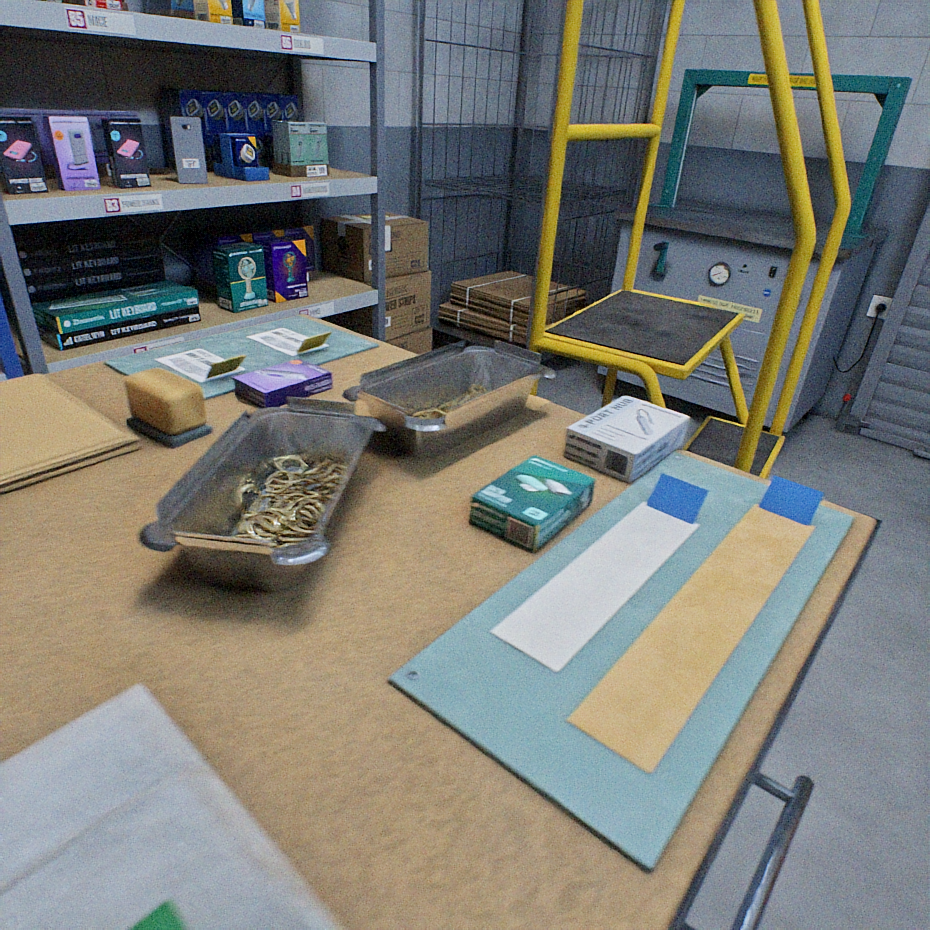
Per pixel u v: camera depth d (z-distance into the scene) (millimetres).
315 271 2478
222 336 836
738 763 340
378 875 281
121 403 662
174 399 574
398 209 2964
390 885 278
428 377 678
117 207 1640
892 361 2624
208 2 1710
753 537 511
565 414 701
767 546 502
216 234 2174
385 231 2559
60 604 411
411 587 444
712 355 2581
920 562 1998
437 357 695
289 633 401
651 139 1385
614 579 457
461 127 3086
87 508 502
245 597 426
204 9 1727
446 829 301
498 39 3071
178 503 433
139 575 439
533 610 424
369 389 620
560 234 3418
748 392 2537
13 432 571
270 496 514
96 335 1783
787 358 2410
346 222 2569
